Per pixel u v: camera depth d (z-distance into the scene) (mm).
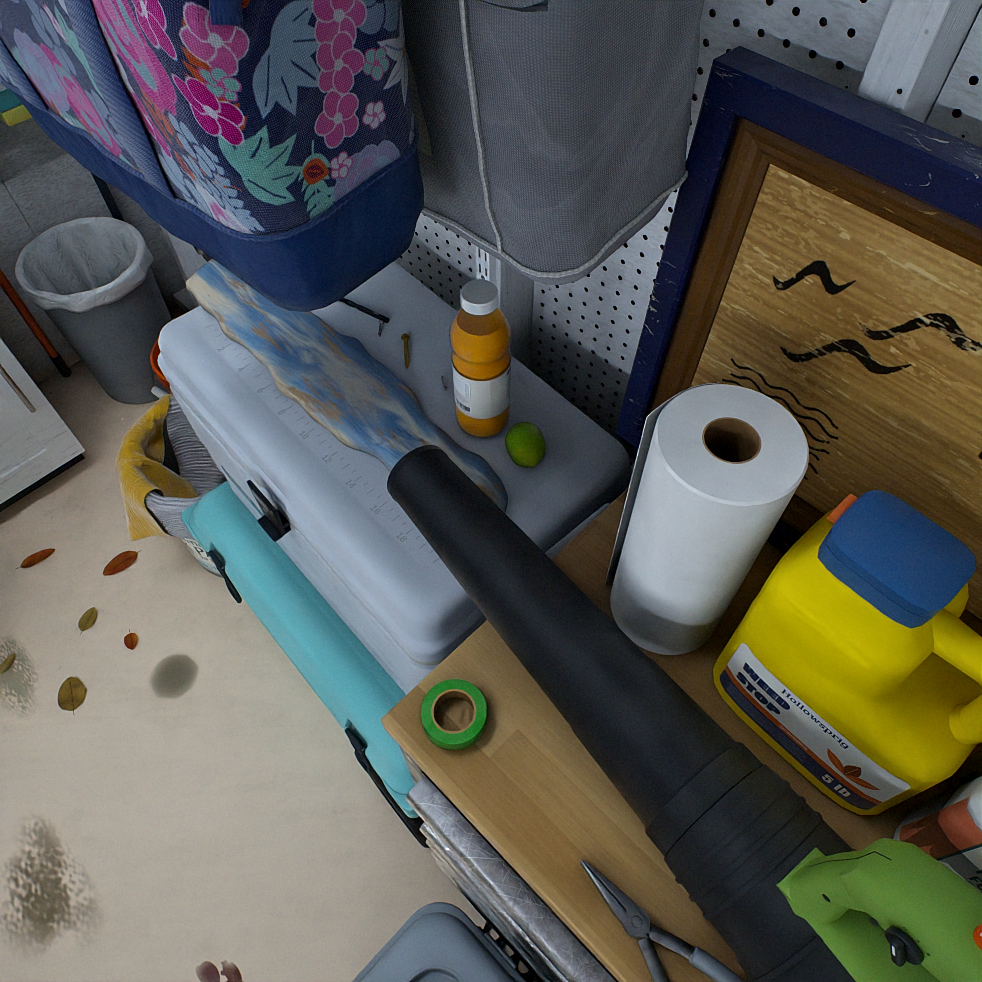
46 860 1523
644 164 582
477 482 913
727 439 593
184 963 1425
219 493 1411
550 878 655
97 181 1956
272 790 1594
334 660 1231
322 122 447
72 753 1638
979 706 546
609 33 466
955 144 519
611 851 666
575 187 539
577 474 948
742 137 603
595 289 1024
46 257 1954
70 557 1903
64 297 1807
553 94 475
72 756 1635
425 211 673
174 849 1533
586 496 937
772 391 742
